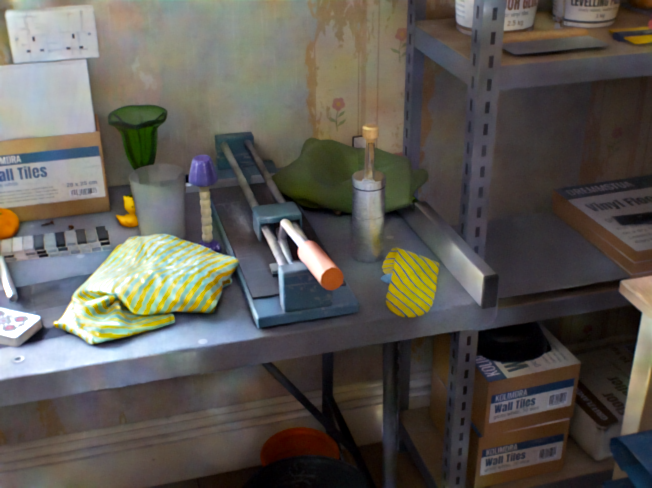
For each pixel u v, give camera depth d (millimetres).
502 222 1965
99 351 1222
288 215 1388
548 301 1721
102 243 1484
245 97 1752
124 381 1222
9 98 1565
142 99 1698
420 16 1743
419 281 1376
